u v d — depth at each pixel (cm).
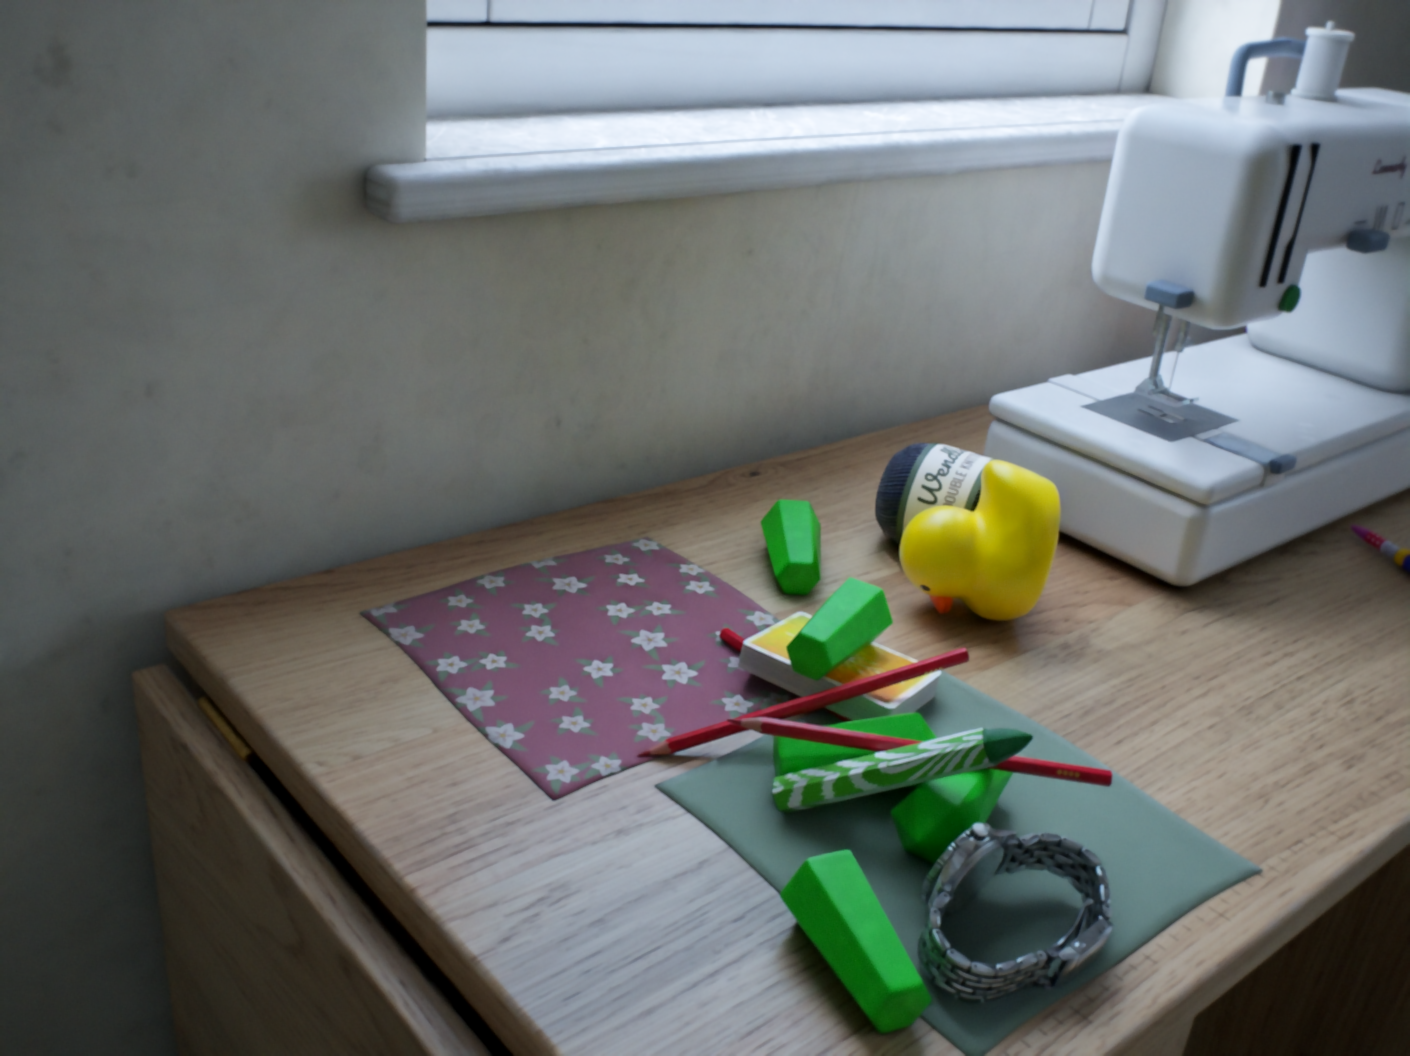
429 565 81.3
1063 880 59.7
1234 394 97.7
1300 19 129.6
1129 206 84.9
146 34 64.3
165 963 86.1
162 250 68.8
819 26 110.3
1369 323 100.6
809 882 53.8
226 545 77.6
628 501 91.9
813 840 60.8
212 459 75.0
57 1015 82.3
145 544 74.4
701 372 96.5
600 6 94.2
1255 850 62.9
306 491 79.7
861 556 87.3
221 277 71.4
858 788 60.1
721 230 92.6
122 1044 86.4
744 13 102.4
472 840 58.9
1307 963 123.9
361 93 72.4
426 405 82.7
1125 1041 51.7
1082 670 76.6
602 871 57.8
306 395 77.3
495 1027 51.9
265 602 75.7
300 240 73.4
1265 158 78.1
